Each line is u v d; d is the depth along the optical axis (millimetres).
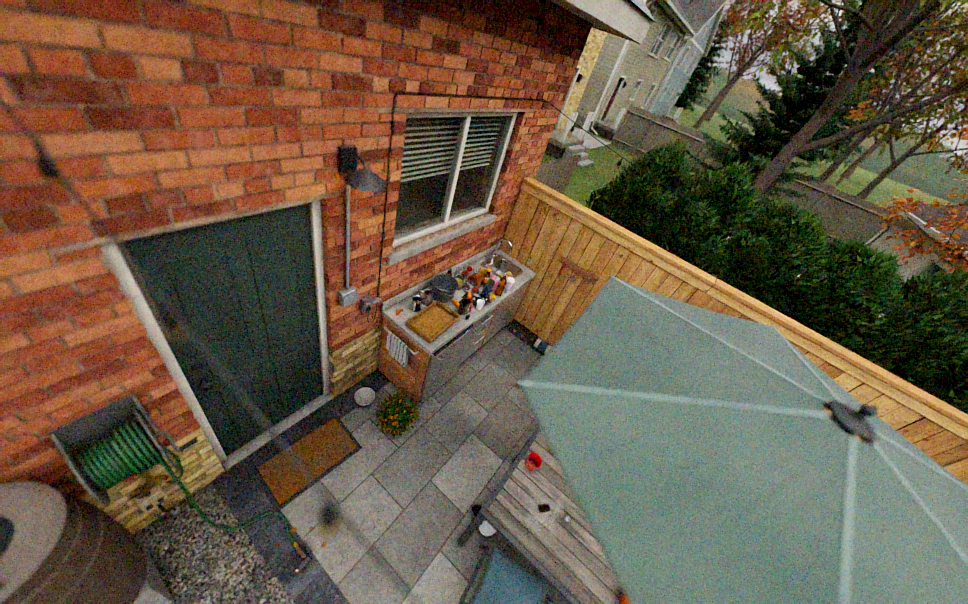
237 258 1756
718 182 3644
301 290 2225
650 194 3881
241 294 1893
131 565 1611
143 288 1485
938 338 3030
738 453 1084
